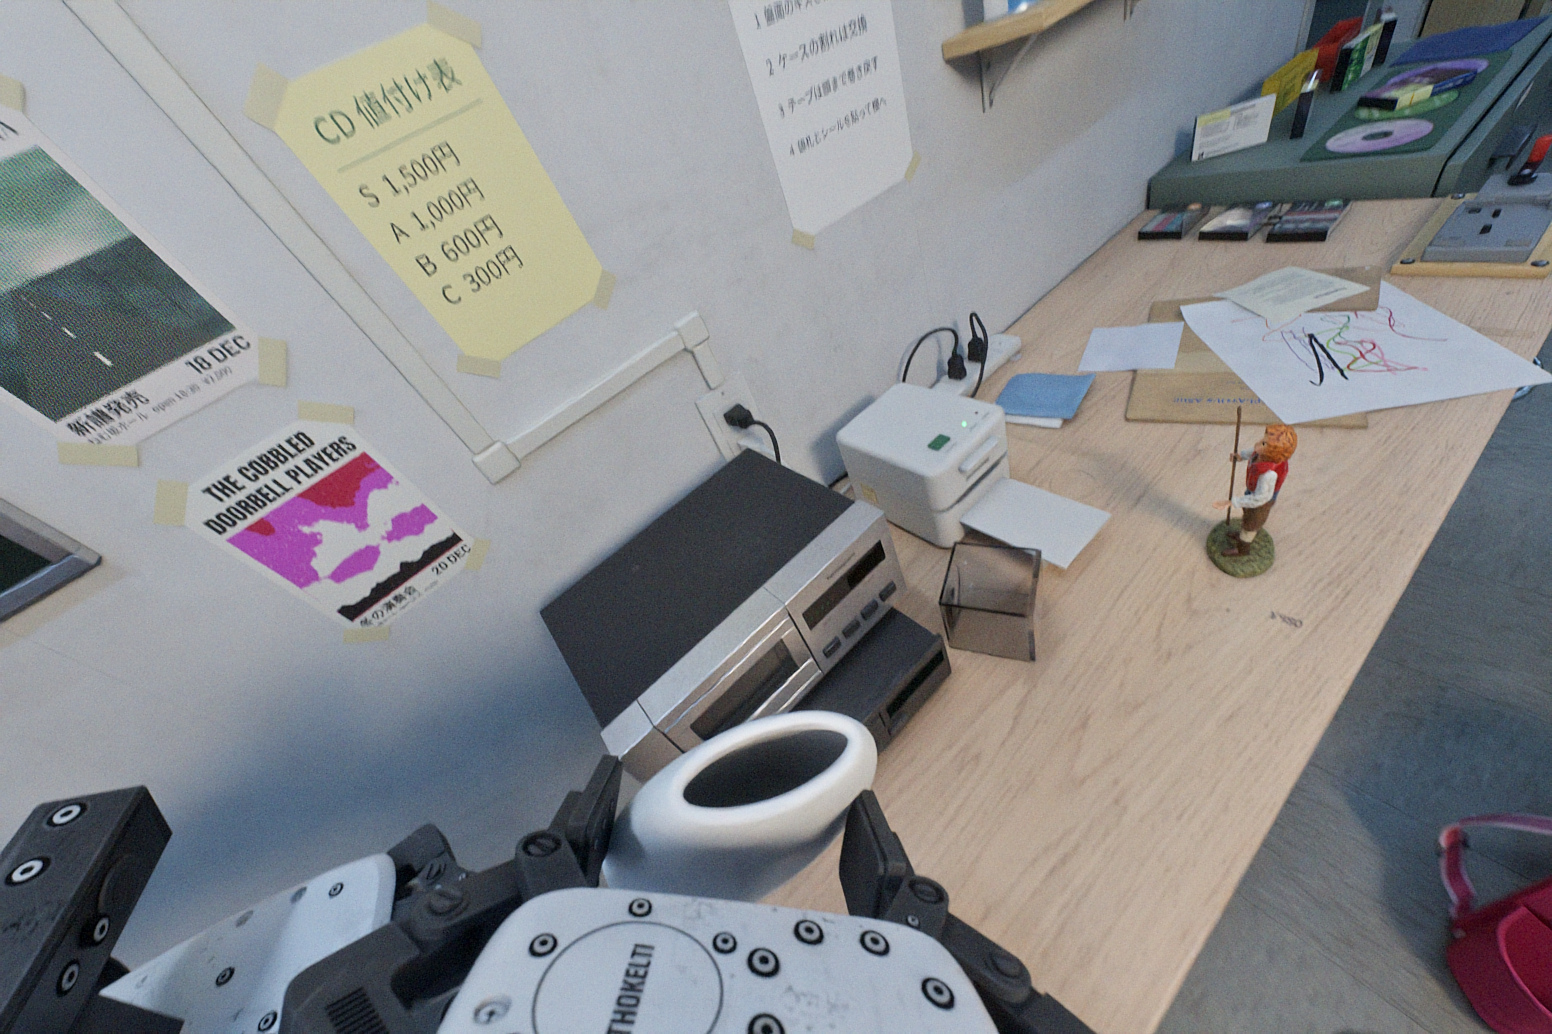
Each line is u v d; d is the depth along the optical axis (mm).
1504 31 946
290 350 396
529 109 429
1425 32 1700
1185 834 374
